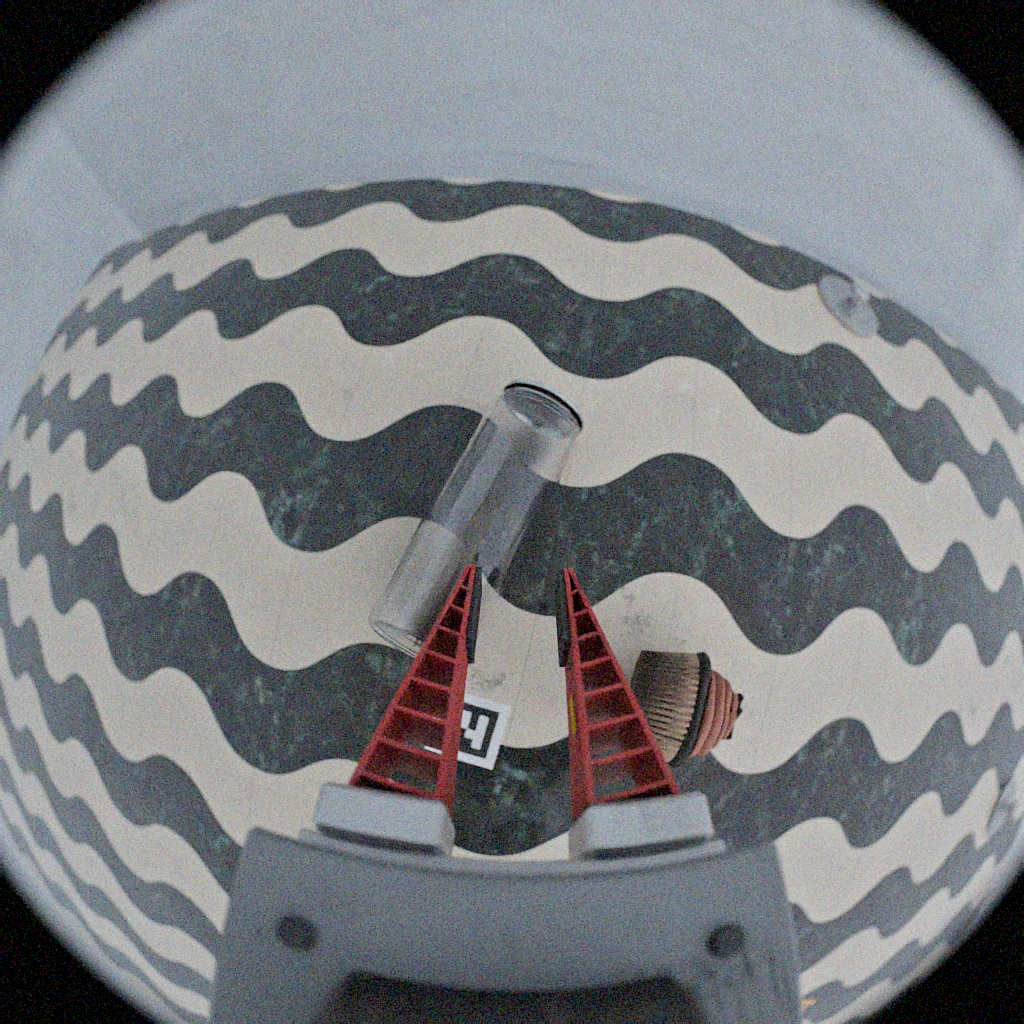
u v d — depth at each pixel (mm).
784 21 106
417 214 344
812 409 270
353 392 285
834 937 134
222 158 376
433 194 355
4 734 189
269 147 372
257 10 134
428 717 88
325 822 60
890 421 266
